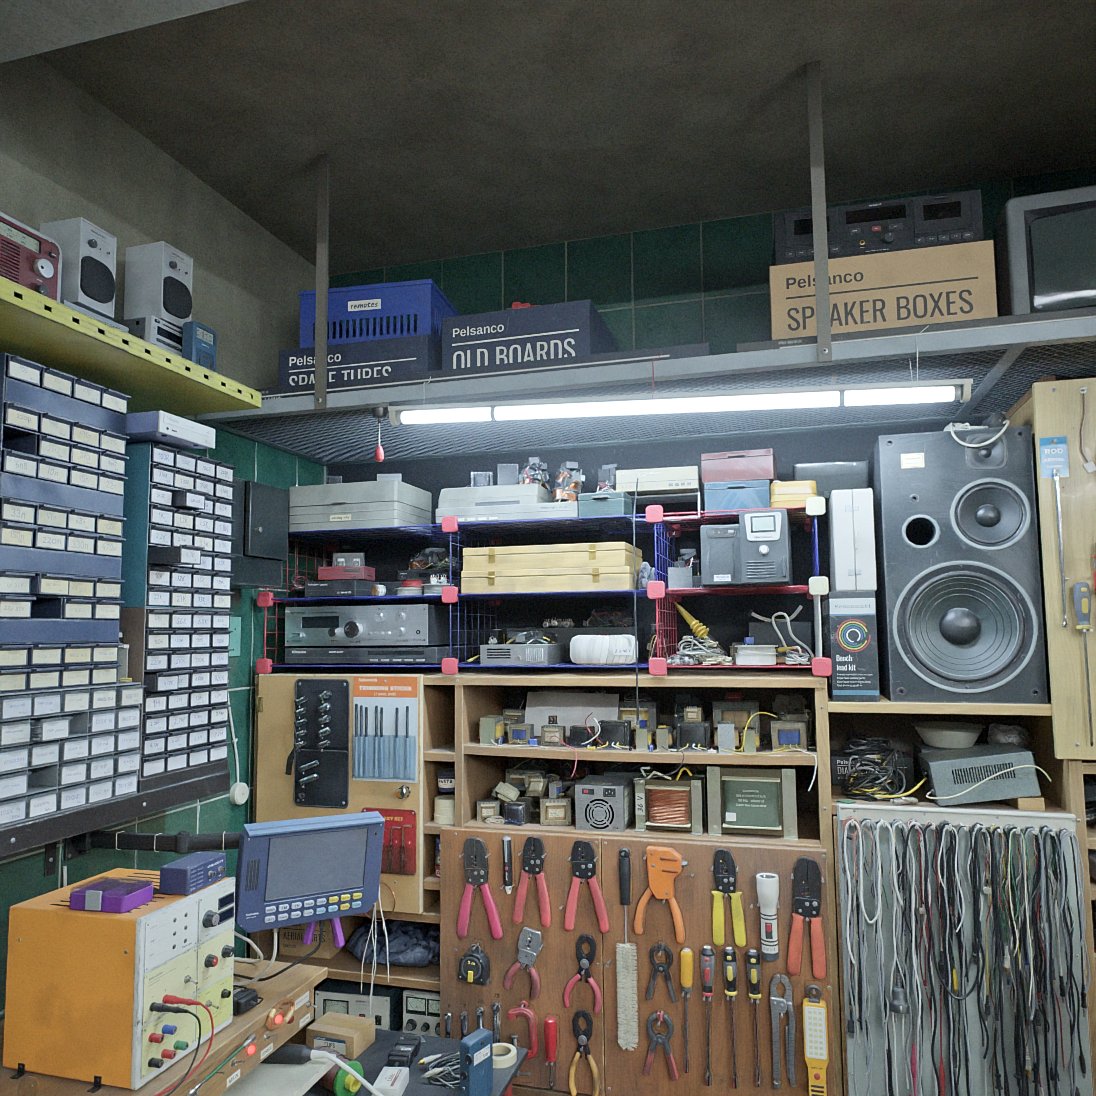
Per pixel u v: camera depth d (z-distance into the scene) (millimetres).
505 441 2346
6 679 1365
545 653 2040
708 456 2033
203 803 2044
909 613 1813
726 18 1579
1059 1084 1634
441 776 2102
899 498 1840
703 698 2244
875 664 1818
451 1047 1916
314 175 2104
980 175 2138
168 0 1193
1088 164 2092
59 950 1315
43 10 1209
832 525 1910
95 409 1565
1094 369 1731
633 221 2359
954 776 1764
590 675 2044
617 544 2008
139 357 1492
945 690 1783
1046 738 1833
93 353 1468
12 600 1374
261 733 2190
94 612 1543
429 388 1892
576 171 2099
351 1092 1715
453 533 2492
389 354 2076
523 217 2329
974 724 2011
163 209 1984
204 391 1705
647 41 1638
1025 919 1644
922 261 1745
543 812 2028
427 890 2079
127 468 1710
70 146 1727
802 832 1930
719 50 1666
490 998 1964
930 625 1829
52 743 1467
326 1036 1894
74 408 1518
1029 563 1758
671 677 1925
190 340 1737
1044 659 1736
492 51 1662
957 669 1790
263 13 1553
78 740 1528
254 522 2019
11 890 1536
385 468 2573
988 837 1664
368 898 1659
